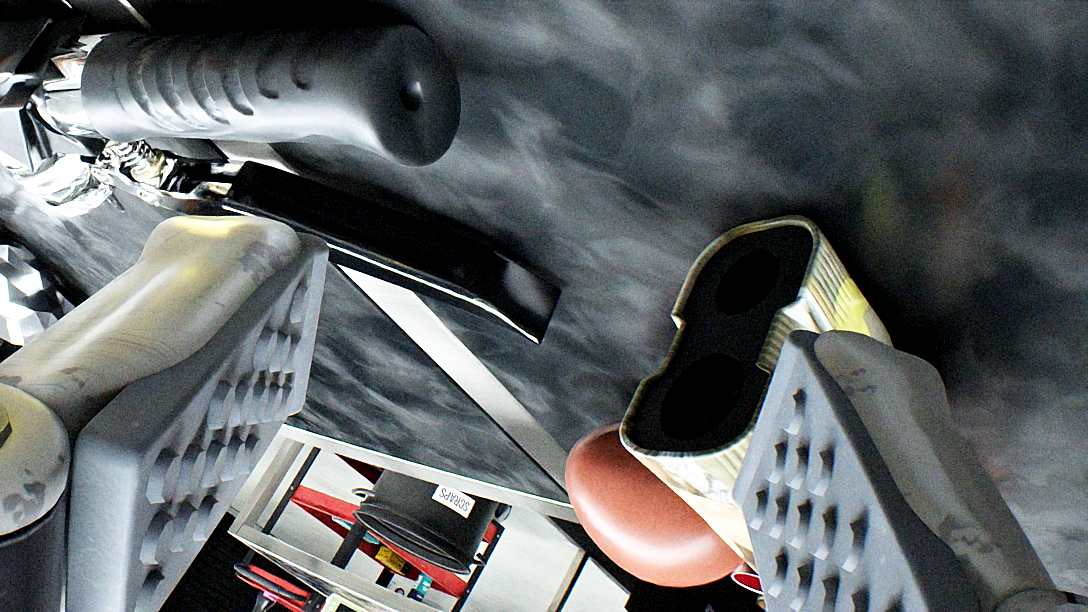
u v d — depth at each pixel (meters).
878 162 0.166
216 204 0.327
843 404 0.051
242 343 0.058
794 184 0.188
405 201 0.305
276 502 7.637
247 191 0.319
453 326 0.364
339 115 0.223
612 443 0.300
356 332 0.434
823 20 0.151
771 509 0.056
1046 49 0.119
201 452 0.052
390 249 0.294
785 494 0.056
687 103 0.192
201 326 0.058
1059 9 0.112
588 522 0.298
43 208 0.576
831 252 0.183
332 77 0.222
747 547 0.186
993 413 0.194
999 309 0.168
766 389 0.167
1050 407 0.175
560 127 0.227
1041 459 0.191
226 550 9.858
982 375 0.187
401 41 0.225
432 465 0.552
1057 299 0.152
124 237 0.524
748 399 0.172
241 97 0.247
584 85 0.209
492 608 6.396
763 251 0.199
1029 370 0.173
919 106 0.149
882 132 0.160
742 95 0.179
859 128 0.163
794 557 0.051
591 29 0.194
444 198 0.289
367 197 0.319
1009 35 0.123
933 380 0.053
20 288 0.675
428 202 0.297
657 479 0.278
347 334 0.443
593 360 0.316
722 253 0.212
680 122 0.198
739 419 0.170
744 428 0.167
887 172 0.166
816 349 0.059
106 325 0.057
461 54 0.228
